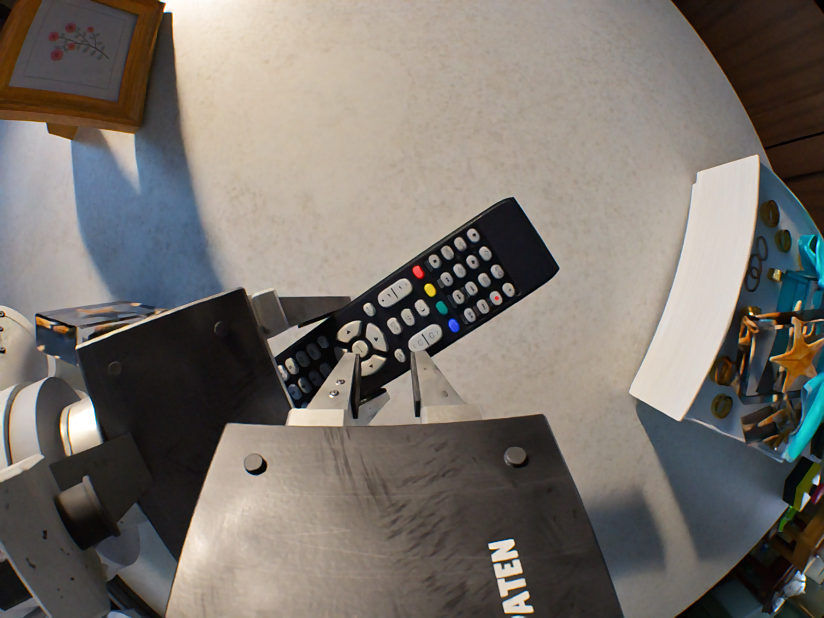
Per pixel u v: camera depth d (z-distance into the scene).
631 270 0.256
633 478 0.280
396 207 0.249
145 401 0.108
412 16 0.228
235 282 0.253
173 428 0.113
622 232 0.252
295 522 0.069
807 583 0.593
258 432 0.093
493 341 0.261
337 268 0.253
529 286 0.165
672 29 0.223
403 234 0.251
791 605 0.615
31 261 0.245
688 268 0.231
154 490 0.102
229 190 0.244
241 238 0.249
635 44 0.228
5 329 0.129
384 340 0.179
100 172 0.237
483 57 0.233
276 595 0.053
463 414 0.114
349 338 0.182
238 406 0.131
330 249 0.251
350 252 0.252
